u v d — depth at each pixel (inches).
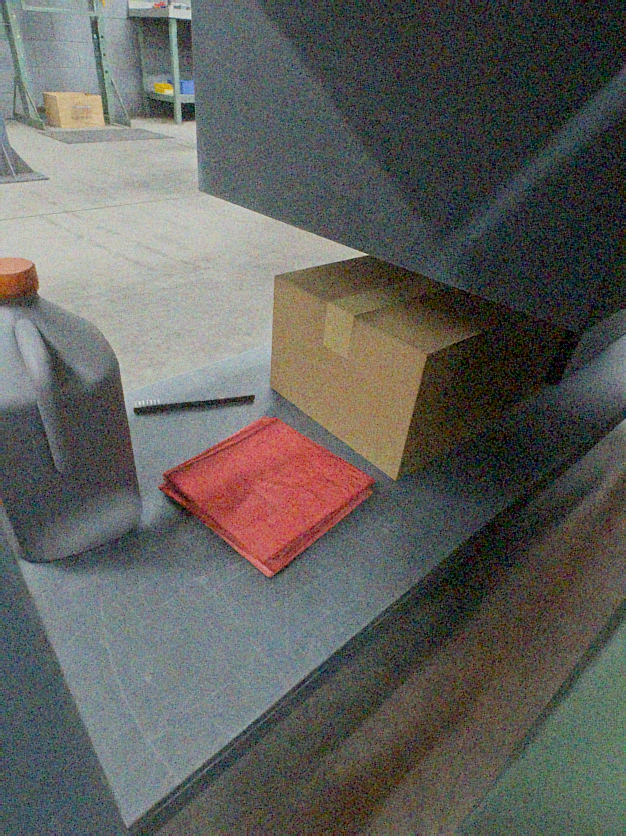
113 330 56.86
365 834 21.35
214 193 28.57
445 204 18.48
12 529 19.72
